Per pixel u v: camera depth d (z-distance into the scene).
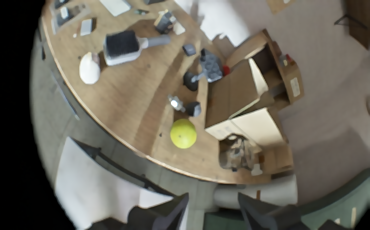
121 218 0.087
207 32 0.779
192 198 0.868
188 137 0.237
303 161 0.853
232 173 0.377
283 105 0.956
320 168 0.629
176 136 0.232
